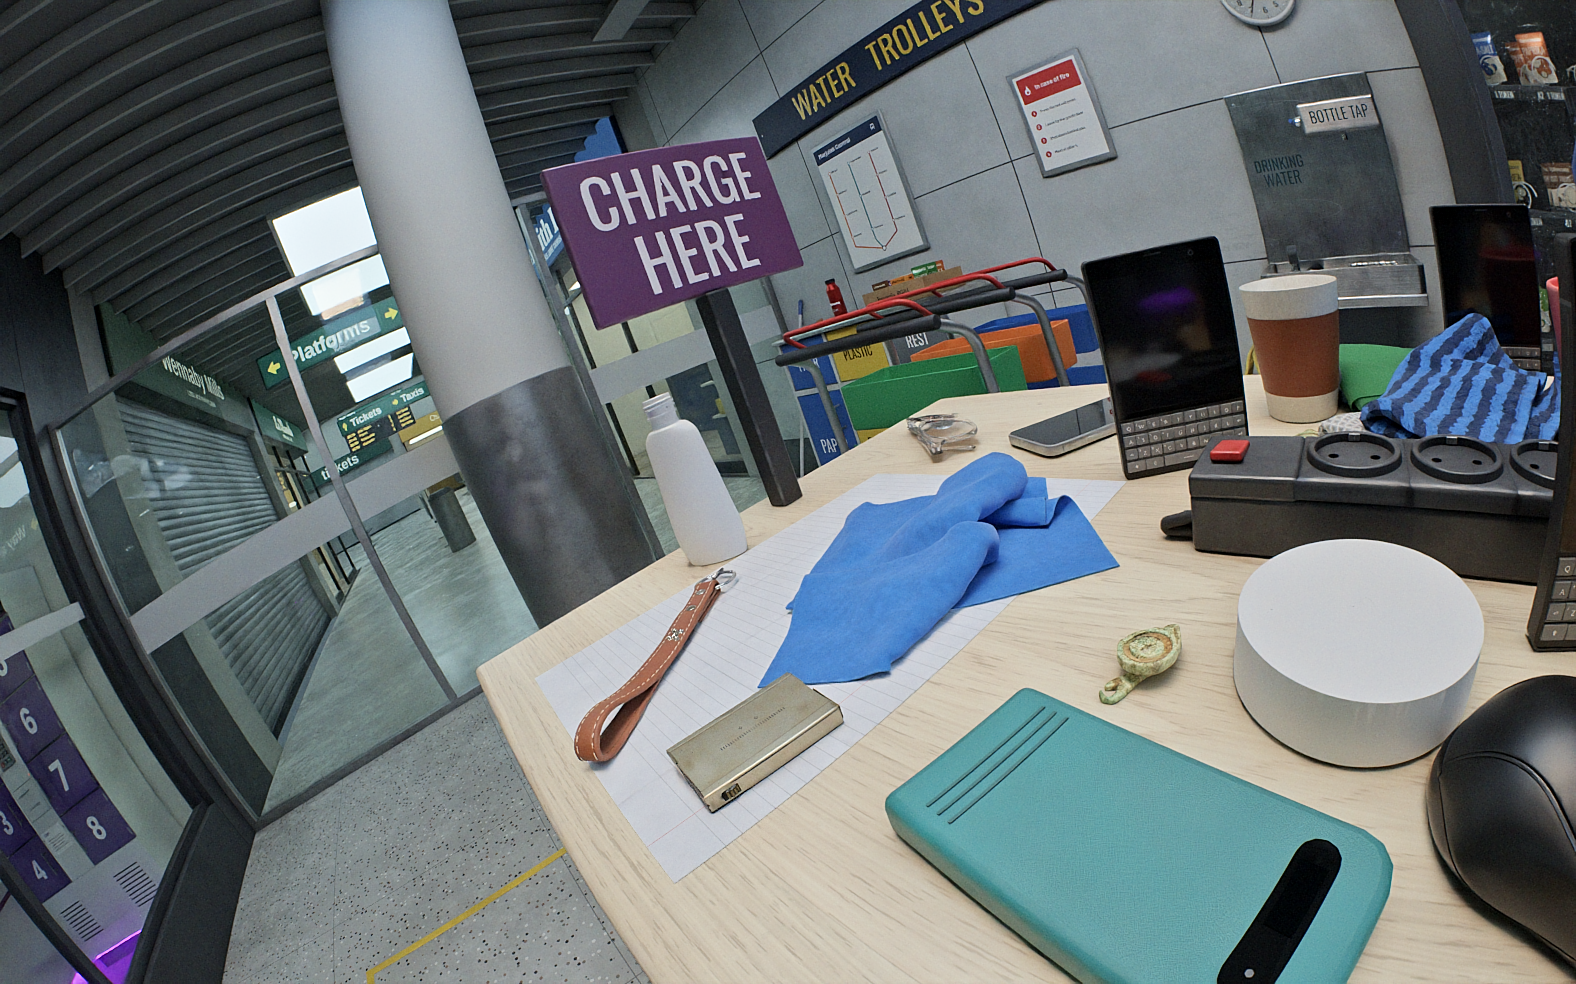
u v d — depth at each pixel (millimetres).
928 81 2169
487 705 2615
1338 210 1206
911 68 2185
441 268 1679
